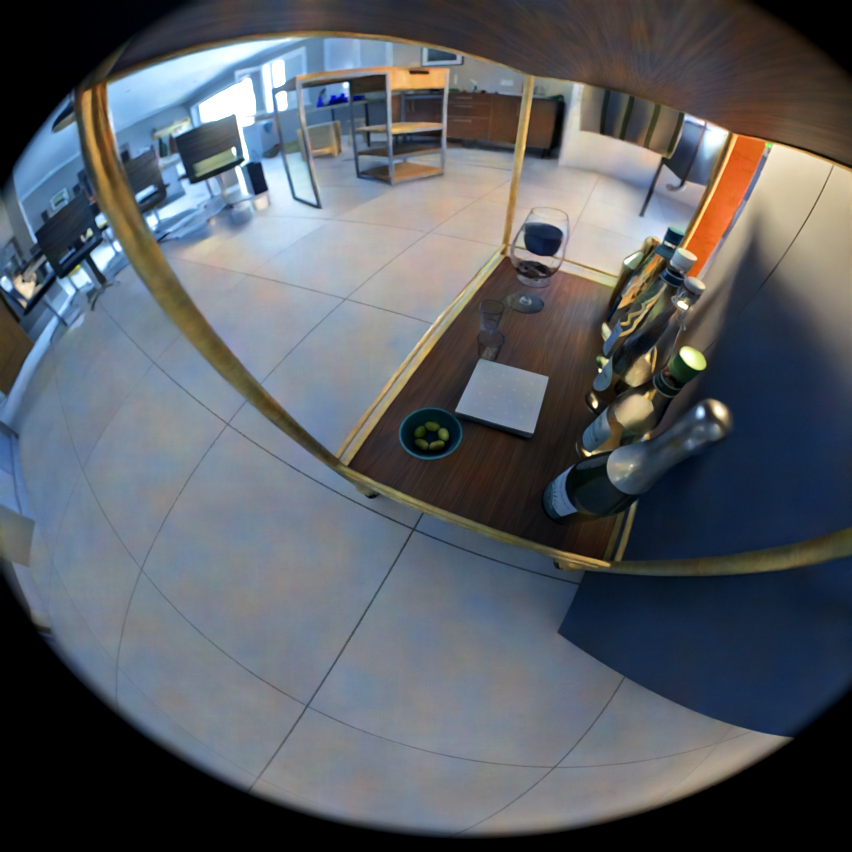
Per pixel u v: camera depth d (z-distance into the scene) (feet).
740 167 1.549
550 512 1.285
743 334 1.189
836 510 0.366
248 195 6.353
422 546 1.890
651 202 6.747
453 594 1.691
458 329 2.054
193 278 3.729
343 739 0.750
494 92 7.565
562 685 1.221
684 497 1.210
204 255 4.195
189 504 1.810
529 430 1.560
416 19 0.252
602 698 1.097
